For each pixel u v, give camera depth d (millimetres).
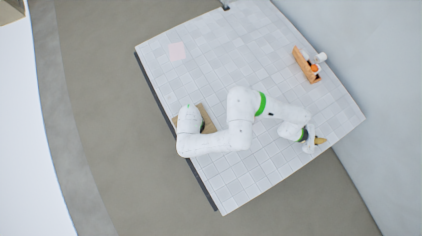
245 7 1749
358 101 1503
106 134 2293
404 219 1478
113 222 1991
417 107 1003
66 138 2339
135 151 2233
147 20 2800
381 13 942
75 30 2815
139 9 2880
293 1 1579
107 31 2767
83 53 2661
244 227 1989
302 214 2014
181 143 1115
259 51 1601
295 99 1477
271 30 1667
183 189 2111
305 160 1344
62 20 2913
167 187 2117
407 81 998
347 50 1351
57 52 2769
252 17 1711
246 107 873
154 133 2294
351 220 1968
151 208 2048
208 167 1339
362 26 1116
